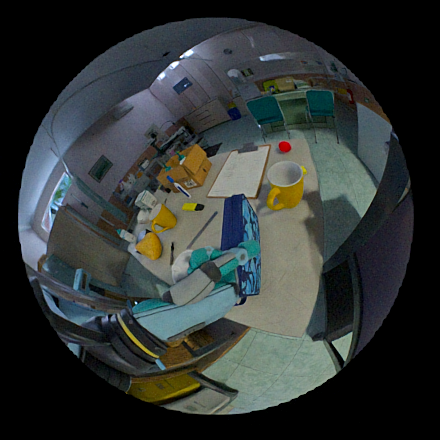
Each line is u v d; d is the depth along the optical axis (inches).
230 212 9.66
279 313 7.74
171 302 3.43
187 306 3.36
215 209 18.51
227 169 21.93
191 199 23.33
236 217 9.08
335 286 16.88
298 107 47.39
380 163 12.85
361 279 5.51
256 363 18.17
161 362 8.22
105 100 45.03
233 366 20.09
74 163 61.34
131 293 67.08
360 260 6.76
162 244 21.34
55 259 25.43
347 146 33.91
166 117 149.32
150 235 19.02
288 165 10.56
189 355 12.15
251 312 9.07
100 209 95.56
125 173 116.97
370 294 3.50
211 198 20.30
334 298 15.42
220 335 25.54
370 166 20.89
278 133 69.50
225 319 28.16
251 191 16.28
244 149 22.05
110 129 88.02
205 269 4.30
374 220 3.80
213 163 26.27
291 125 61.51
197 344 18.40
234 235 8.42
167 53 33.89
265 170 17.09
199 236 17.49
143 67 38.65
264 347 21.45
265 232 12.70
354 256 7.45
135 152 123.10
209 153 104.32
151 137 73.32
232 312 9.92
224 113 127.89
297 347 16.05
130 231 119.74
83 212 78.45
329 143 42.24
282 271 9.74
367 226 4.86
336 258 12.57
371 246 6.11
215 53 54.18
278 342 20.54
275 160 17.02
